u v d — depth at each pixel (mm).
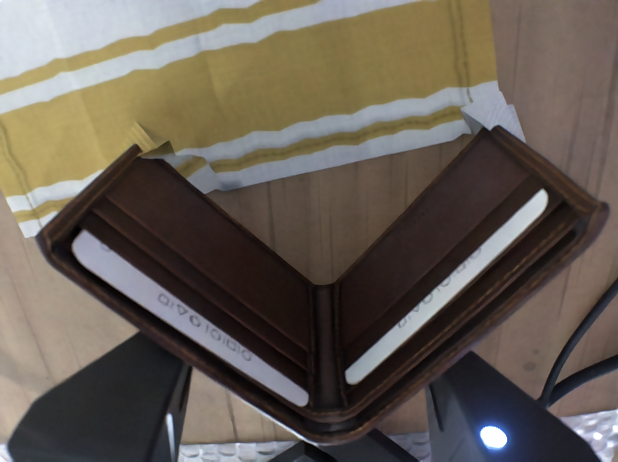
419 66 145
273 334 137
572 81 147
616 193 164
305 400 128
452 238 131
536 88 148
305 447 207
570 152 157
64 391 91
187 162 155
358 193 165
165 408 92
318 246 173
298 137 155
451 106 150
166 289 116
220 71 146
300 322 153
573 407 210
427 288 127
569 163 159
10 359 199
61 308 186
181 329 111
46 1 136
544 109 151
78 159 158
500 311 103
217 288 131
